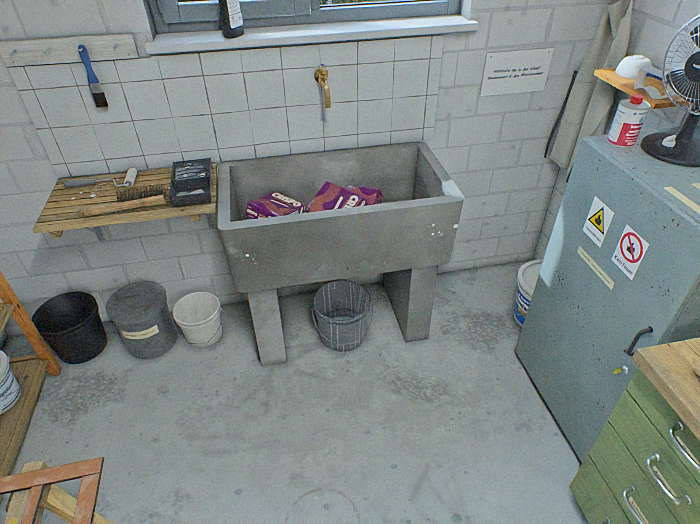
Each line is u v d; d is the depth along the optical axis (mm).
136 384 2218
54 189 1924
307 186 2182
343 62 1922
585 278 1670
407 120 2132
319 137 2101
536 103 2217
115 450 1972
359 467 1902
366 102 2044
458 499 1803
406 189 2294
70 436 2023
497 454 1936
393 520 1749
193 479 1875
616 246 1497
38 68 1730
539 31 2010
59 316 2361
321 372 2254
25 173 1963
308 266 1890
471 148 2299
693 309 1308
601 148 1534
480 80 2093
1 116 1814
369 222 1805
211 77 1861
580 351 1758
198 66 1827
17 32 1660
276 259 1834
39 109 1814
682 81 1363
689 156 1434
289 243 1796
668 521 1268
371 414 2081
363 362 2296
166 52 1750
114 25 1701
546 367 2008
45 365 2164
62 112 1836
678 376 1176
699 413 1098
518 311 2425
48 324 2313
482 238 2678
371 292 2664
